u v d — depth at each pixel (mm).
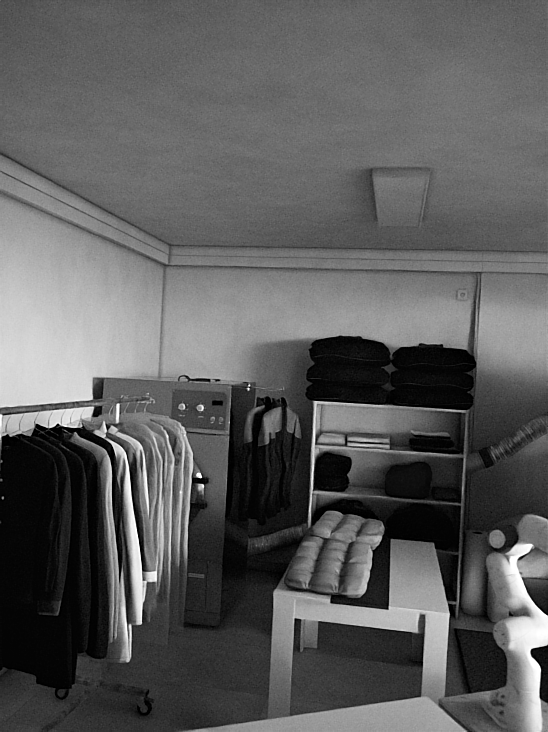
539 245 5070
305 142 2967
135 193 4063
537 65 2117
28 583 2540
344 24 1922
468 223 4435
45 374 4040
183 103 2581
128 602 3026
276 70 2248
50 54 2211
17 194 3548
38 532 2519
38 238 3886
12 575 2559
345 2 1805
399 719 1708
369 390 5030
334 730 1641
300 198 3984
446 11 1825
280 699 3100
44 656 2707
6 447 2601
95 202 4360
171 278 5964
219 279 5883
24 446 2546
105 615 2795
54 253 4074
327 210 4261
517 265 5371
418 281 5571
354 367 5034
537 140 2796
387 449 5018
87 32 2046
